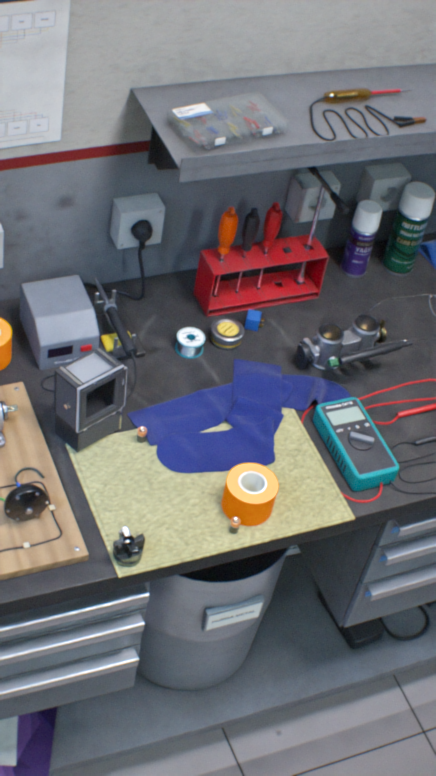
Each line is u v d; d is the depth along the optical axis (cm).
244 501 185.3
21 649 188.6
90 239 216.8
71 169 202.9
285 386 210.8
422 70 212.6
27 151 196.4
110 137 200.9
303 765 258.4
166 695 247.8
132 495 190.9
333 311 228.7
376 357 221.4
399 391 216.0
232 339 215.2
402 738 266.3
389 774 259.2
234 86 199.2
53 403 202.2
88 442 195.1
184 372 212.1
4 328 205.0
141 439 197.9
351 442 200.0
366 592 223.8
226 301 223.4
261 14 192.9
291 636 262.2
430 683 277.4
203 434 201.6
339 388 214.1
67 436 194.8
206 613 220.5
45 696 207.3
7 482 187.5
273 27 195.9
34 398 203.0
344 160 191.9
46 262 216.8
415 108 202.6
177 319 221.3
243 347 218.5
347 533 222.2
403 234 231.4
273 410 205.1
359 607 227.7
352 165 227.8
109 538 184.4
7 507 178.2
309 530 191.1
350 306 230.4
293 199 225.3
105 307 213.1
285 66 203.3
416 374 219.8
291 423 206.4
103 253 220.6
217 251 219.3
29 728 237.7
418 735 267.2
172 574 185.9
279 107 196.4
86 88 191.3
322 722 266.7
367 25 202.8
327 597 236.5
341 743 263.5
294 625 264.3
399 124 197.0
